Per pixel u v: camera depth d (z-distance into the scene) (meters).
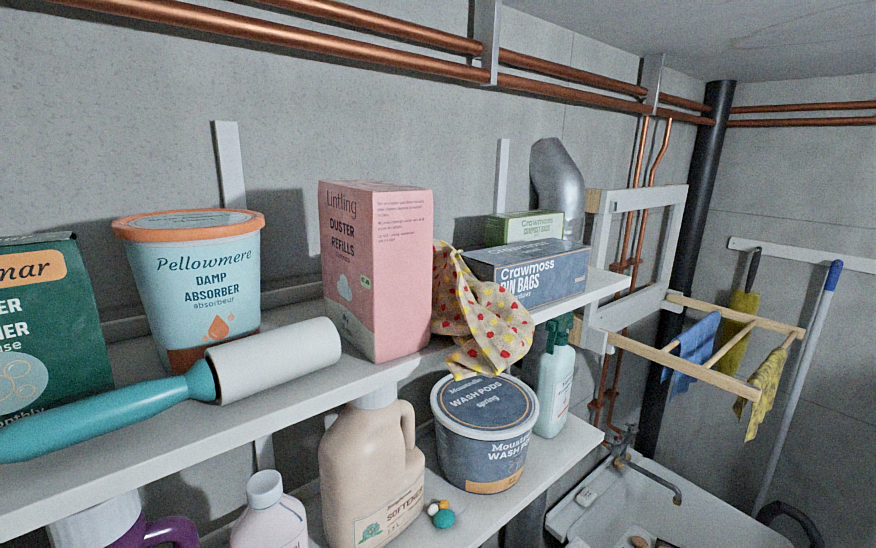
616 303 1.181
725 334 1.448
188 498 0.554
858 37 0.825
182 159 0.458
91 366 0.289
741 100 1.377
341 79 0.554
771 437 1.467
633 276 1.285
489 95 0.739
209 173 0.478
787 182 1.318
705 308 1.310
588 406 1.357
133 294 0.458
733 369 1.448
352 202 0.370
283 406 0.323
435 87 0.658
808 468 1.397
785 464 1.447
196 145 0.463
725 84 1.318
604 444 1.352
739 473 1.568
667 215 1.424
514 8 0.728
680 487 1.507
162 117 0.437
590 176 1.031
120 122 0.415
